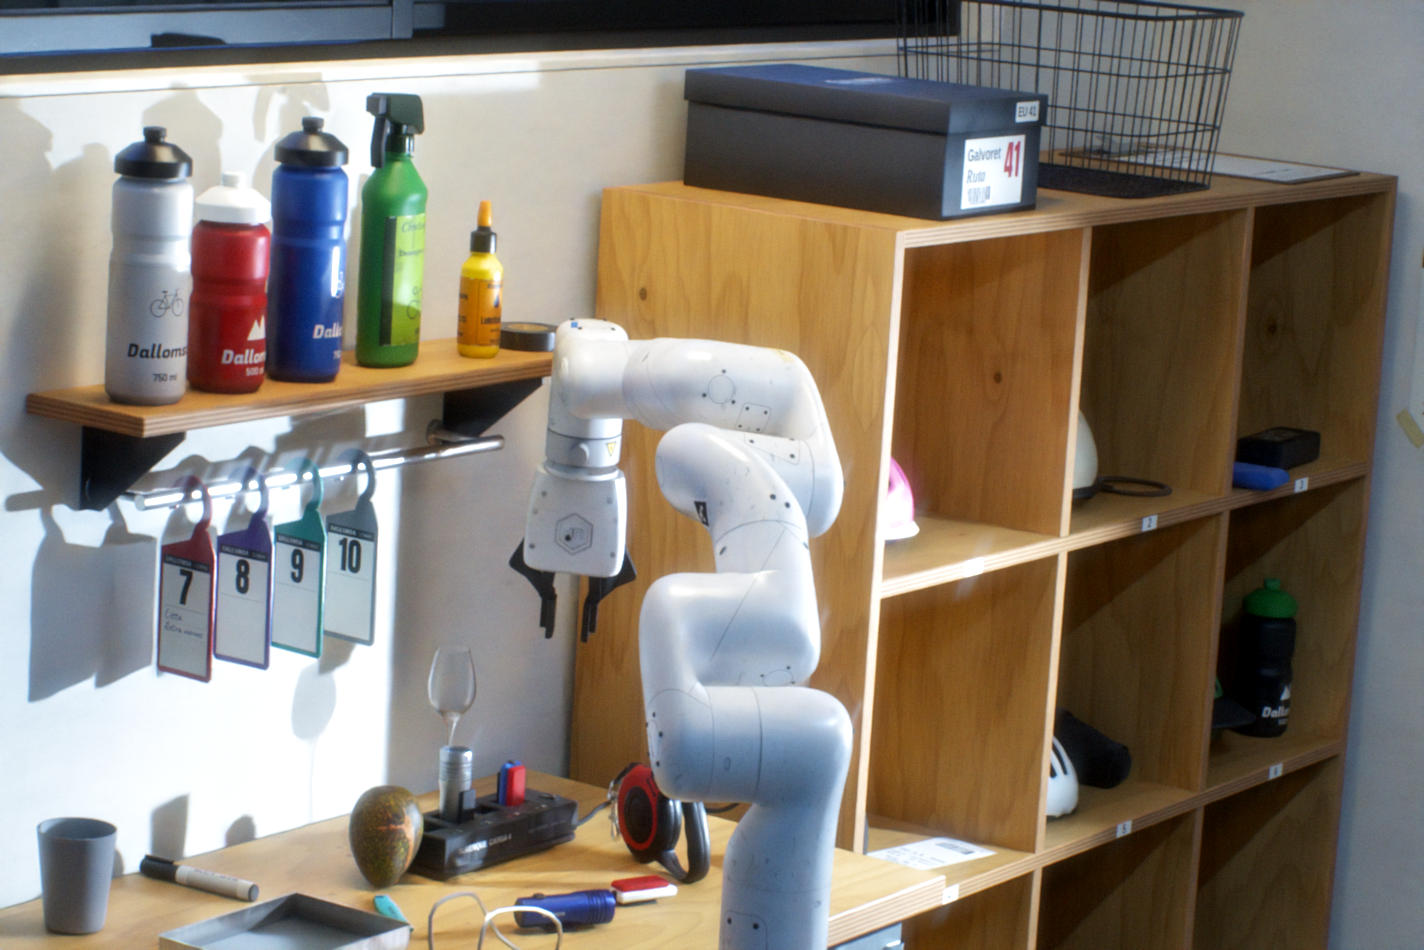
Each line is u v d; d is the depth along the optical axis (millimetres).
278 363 3755
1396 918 5175
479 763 4256
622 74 4286
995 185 4238
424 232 3896
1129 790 4793
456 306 4107
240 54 3868
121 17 3728
